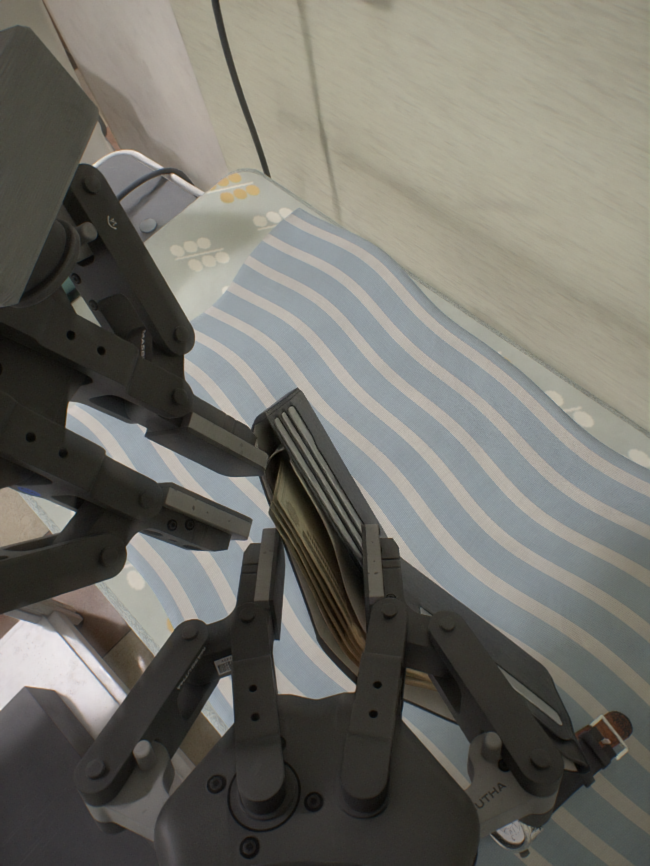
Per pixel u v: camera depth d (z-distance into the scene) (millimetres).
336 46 567
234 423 226
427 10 468
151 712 198
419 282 588
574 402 520
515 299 643
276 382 563
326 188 758
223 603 490
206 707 463
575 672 439
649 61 378
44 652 1234
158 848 172
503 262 614
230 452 217
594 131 439
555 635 451
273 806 172
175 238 646
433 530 492
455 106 515
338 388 553
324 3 540
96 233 186
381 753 176
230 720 455
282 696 202
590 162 459
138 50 1035
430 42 487
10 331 161
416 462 516
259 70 683
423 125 558
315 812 173
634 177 442
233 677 200
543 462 502
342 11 531
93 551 177
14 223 88
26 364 169
